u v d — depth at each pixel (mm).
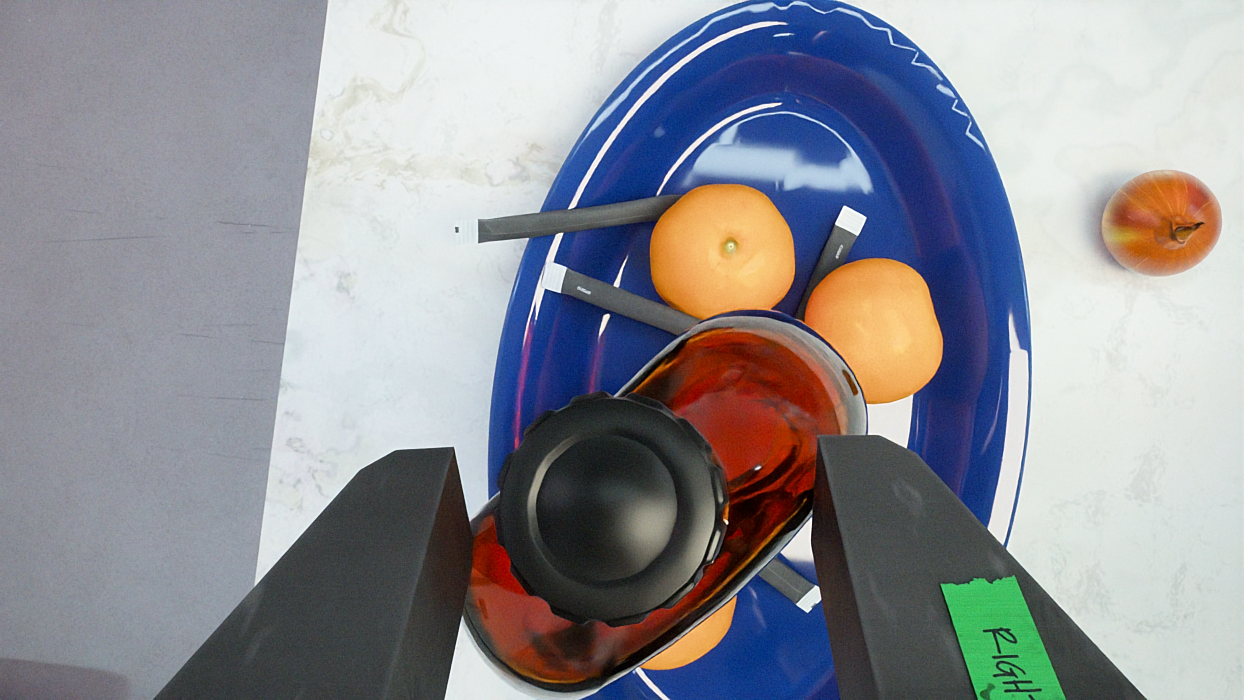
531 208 430
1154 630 410
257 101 1222
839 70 396
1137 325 412
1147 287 412
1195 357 411
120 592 1224
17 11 1244
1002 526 380
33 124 1240
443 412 431
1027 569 414
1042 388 415
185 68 1229
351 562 139
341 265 435
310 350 435
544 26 430
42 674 1229
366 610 131
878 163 408
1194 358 411
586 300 388
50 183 1238
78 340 1232
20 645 1231
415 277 432
